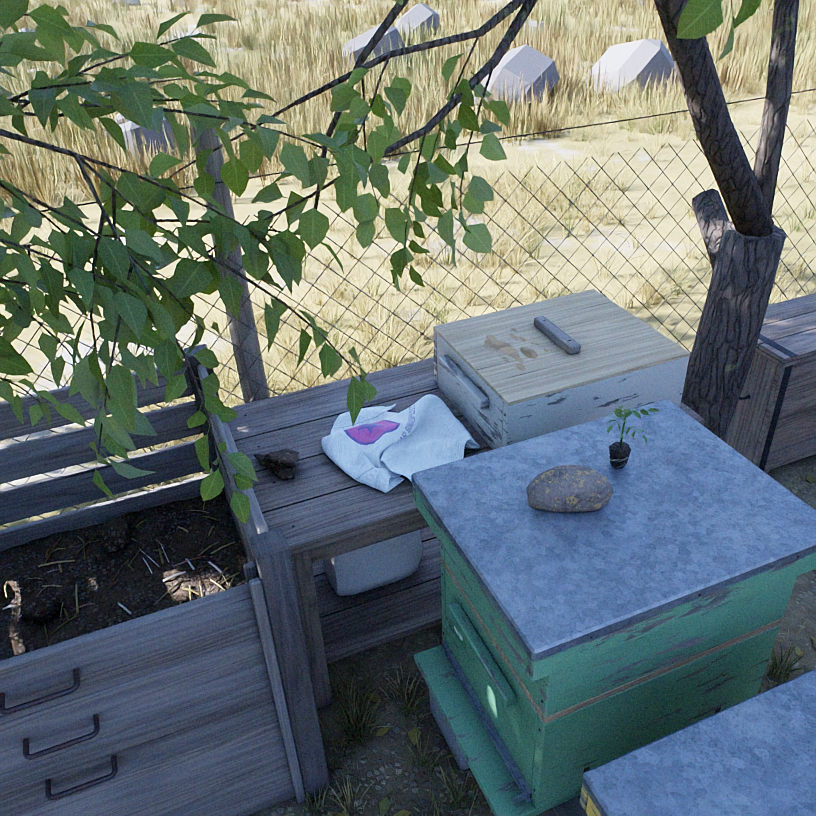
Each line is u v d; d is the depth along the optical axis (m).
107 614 1.854
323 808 1.755
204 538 2.064
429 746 1.874
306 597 1.753
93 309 1.355
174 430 2.065
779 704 1.124
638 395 1.876
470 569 1.276
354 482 1.789
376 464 1.786
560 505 1.332
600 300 2.129
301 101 1.409
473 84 1.527
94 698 1.389
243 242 1.276
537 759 1.339
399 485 1.773
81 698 1.377
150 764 1.535
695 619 1.286
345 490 1.766
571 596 1.192
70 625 1.833
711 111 1.742
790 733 1.085
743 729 1.094
